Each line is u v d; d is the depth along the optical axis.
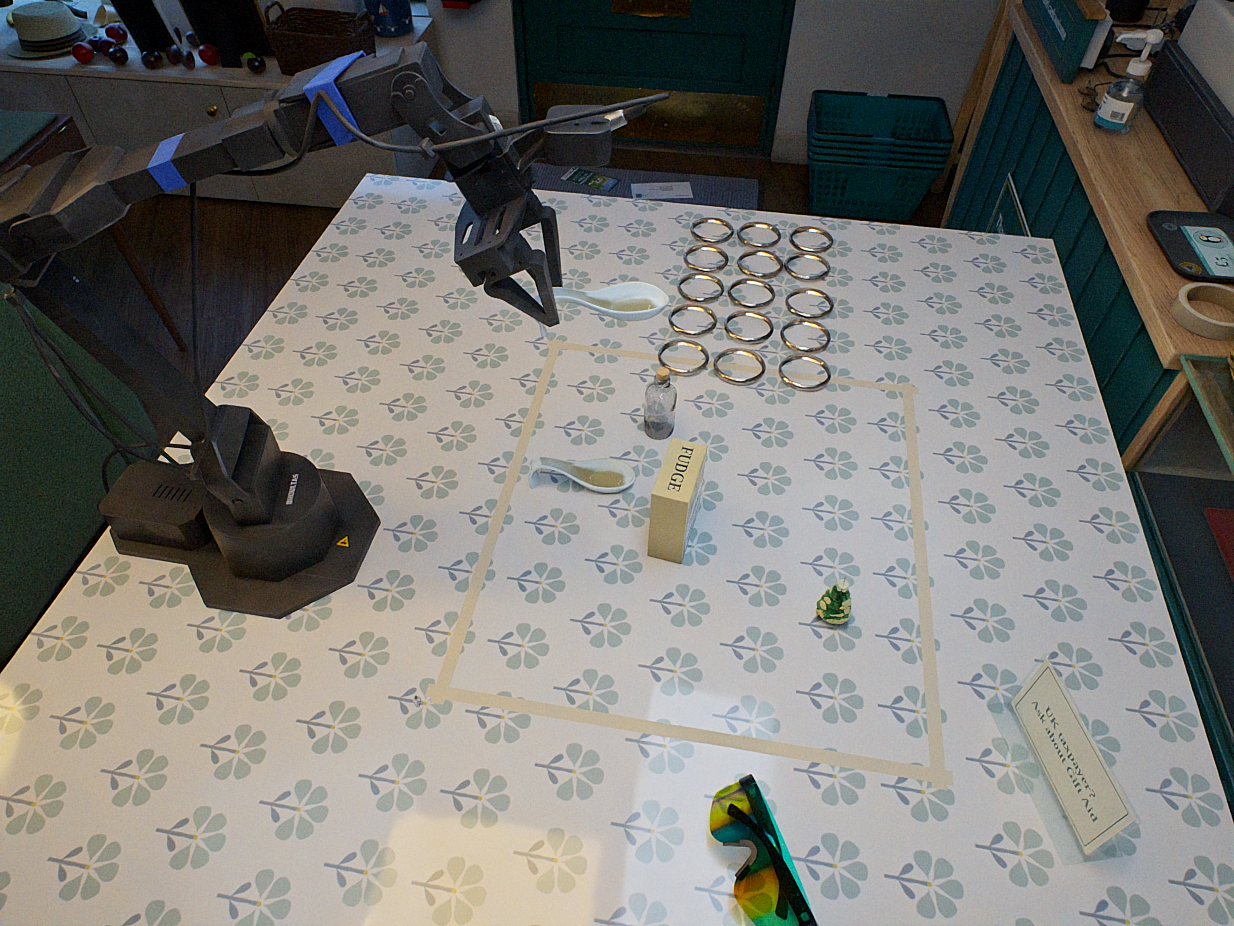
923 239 1.359
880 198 2.861
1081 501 0.990
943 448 1.048
